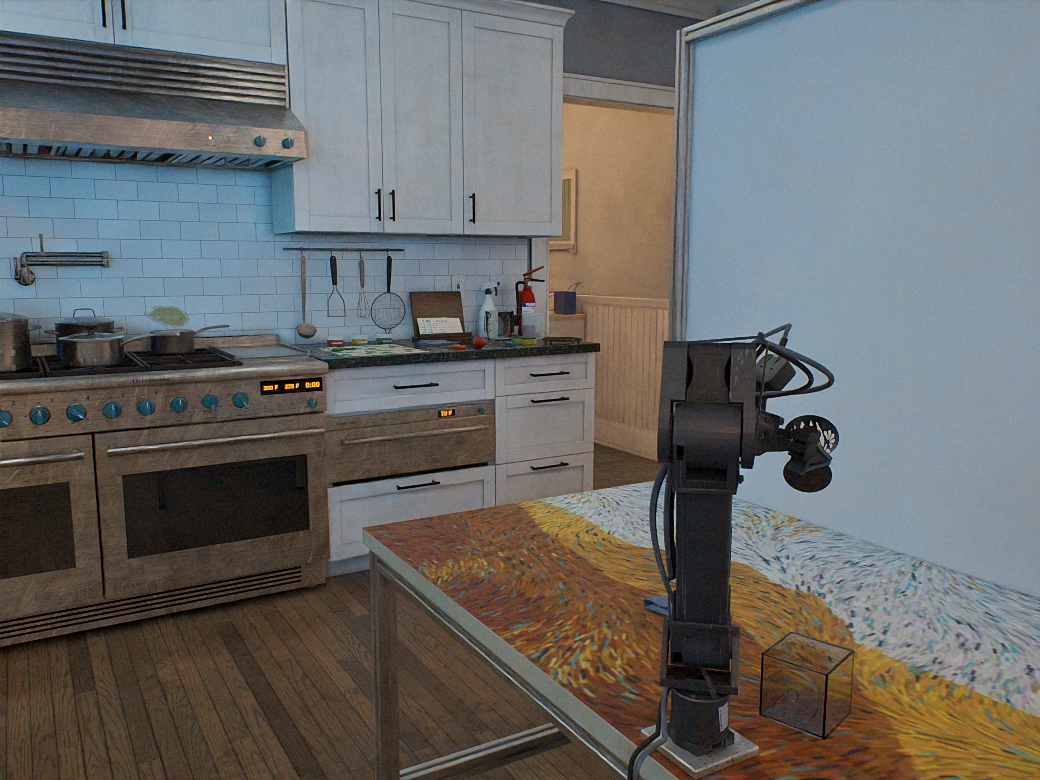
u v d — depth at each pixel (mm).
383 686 1679
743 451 748
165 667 2685
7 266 3169
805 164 1643
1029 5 1265
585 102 4462
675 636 879
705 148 1879
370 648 2813
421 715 2396
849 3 1532
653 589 1350
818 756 893
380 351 3454
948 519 1437
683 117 1894
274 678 2611
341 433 3286
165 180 3405
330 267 3731
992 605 1288
